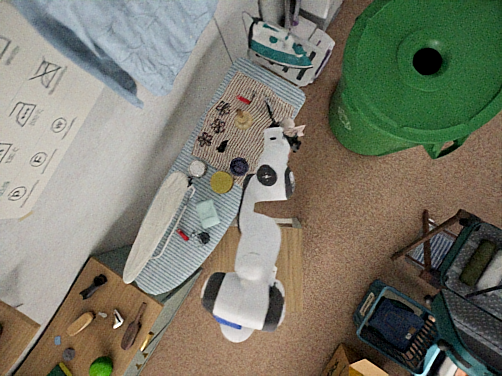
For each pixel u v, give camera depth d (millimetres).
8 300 1086
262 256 745
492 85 1233
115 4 665
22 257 1015
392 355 1831
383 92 1276
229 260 1449
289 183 970
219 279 767
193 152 1326
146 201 1692
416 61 1797
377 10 1287
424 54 1706
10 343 977
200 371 2157
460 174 2036
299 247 1417
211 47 1402
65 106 830
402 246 2054
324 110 2149
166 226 1216
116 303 1394
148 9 763
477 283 1496
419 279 2033
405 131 1260
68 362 1405
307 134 2153
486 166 2021
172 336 2189
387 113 1270
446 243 2000
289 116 1289
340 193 2111
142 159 1388
